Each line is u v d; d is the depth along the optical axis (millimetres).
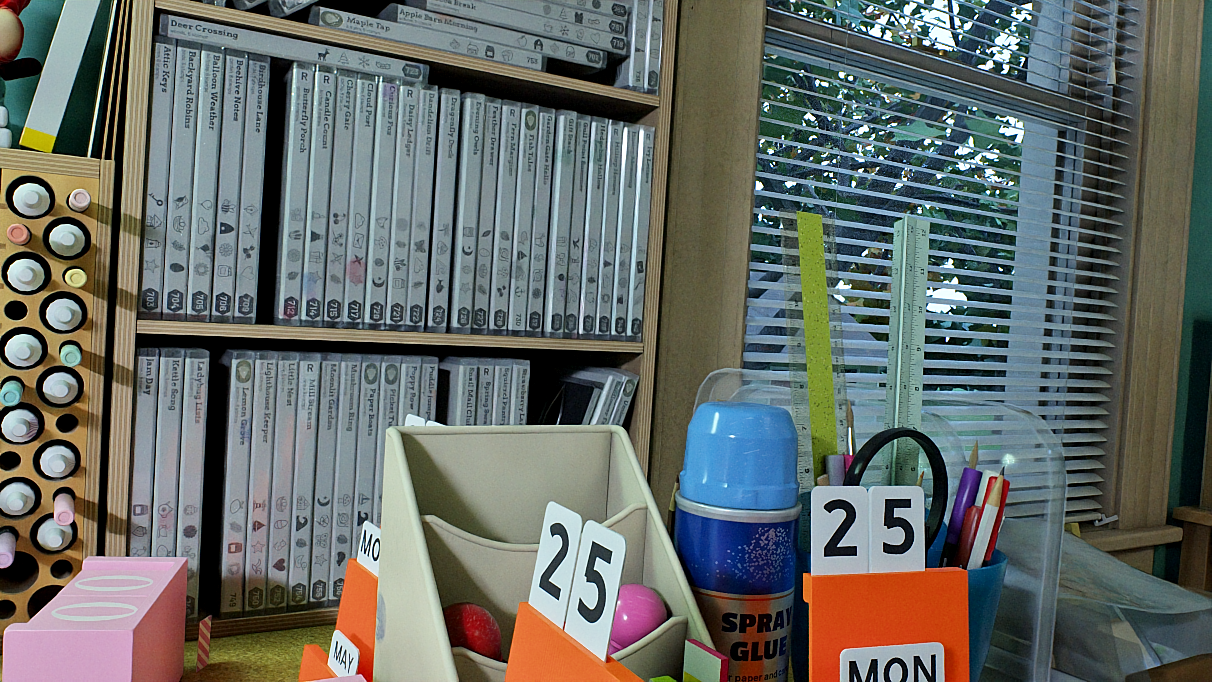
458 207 734
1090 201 1501
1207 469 1539
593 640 305
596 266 799
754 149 1064
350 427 697
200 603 684
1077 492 1455
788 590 486
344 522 699
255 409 657
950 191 1258
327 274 683
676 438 1008
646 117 834
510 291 760
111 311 661
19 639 441
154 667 502
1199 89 1549
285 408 668
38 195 575
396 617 445
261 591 666
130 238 610
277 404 666
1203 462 1545
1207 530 1509
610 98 797
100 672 450
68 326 600
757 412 481
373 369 705
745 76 1036
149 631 487
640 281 820
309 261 673
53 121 598
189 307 633
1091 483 1506
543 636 330
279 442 668
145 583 538
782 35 1152
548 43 763
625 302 817
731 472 475
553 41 765
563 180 774
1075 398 1433
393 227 702
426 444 477
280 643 649
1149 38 1463
